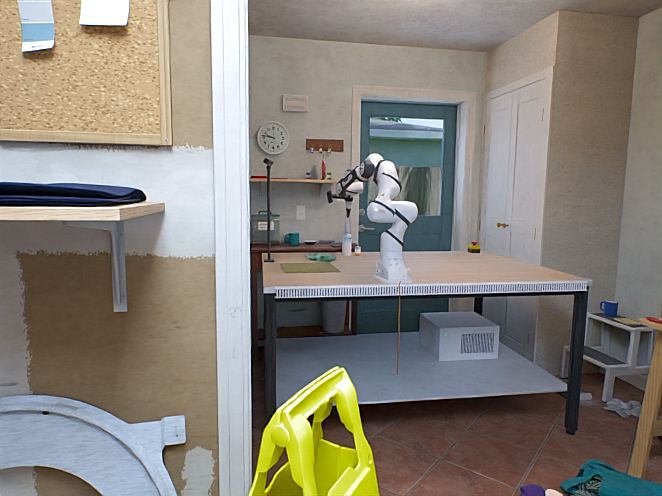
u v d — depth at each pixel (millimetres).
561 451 2258
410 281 2183
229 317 1026
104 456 975
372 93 3638
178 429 1035
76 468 965
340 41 3553
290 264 2665
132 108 944
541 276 2396
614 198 3127
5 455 945
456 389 2408
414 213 2240
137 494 982
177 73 960
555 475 2064
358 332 4039
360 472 783
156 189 980
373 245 3980
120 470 979
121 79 934
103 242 974
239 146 986
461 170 3906
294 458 642
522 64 3290
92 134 931
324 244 3553
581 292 2321
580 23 2932
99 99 931
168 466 1057
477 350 2845
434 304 4146
